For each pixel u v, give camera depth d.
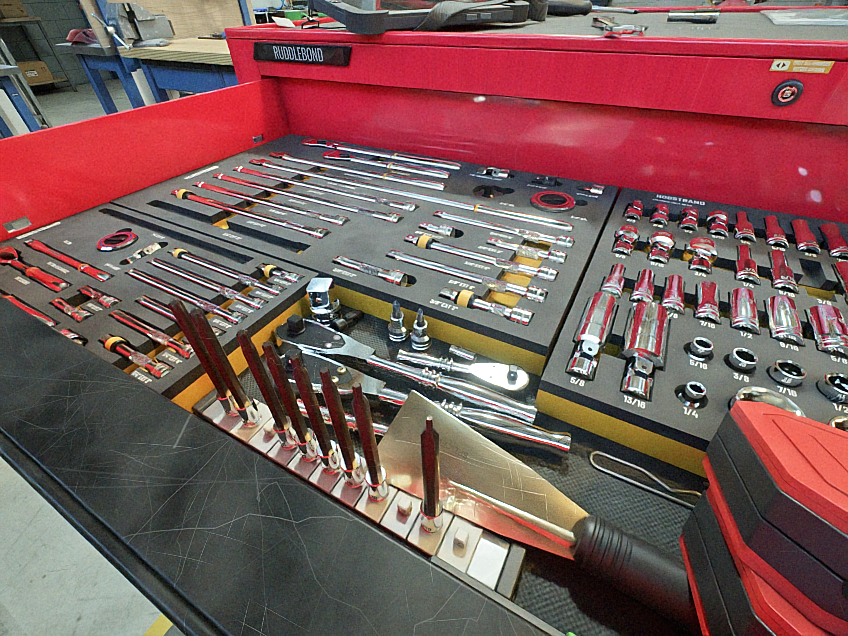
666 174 0.452
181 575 0.093
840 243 0.358
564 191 0.476
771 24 0.528
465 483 0.217
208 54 1.484
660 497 0.224
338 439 0.194
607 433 0.251
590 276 0.338
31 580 0.939
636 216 0.414
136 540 0.099
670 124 0.423
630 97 0.412
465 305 0.310
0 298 0.181
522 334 0.284
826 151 0.376
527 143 0.507
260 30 0.583
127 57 1.778
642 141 0.445
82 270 0.364
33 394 0.136
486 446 0.226
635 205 0.428
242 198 0.484
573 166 0.496
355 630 0.084
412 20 0.503
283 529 0.100
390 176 0.518
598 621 0.181
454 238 0.394
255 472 0.112
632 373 0.249
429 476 0.168
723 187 0.432
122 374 0.143
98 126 0.455
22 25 5.433
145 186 0.518
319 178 0.528
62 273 0.362
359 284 0.338
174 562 0.095
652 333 0.266
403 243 0.389
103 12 1.660
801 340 0.267
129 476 0.112
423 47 0.484
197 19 1.998
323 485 0.225
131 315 0.317
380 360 0.291
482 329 0.296
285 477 0.111
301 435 0.221
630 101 0.414
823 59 0.332
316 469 0.232
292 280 0.343
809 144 0.379
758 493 0.138
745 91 0.366
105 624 0.870
